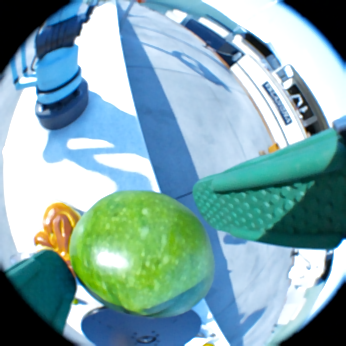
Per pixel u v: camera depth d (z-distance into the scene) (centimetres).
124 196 6.2
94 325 7.2
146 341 9.1
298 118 238.3
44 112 16.0
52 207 14.8
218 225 6.1
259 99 328.0
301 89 362.9
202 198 6.5
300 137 250.1
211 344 14.2
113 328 8.7
